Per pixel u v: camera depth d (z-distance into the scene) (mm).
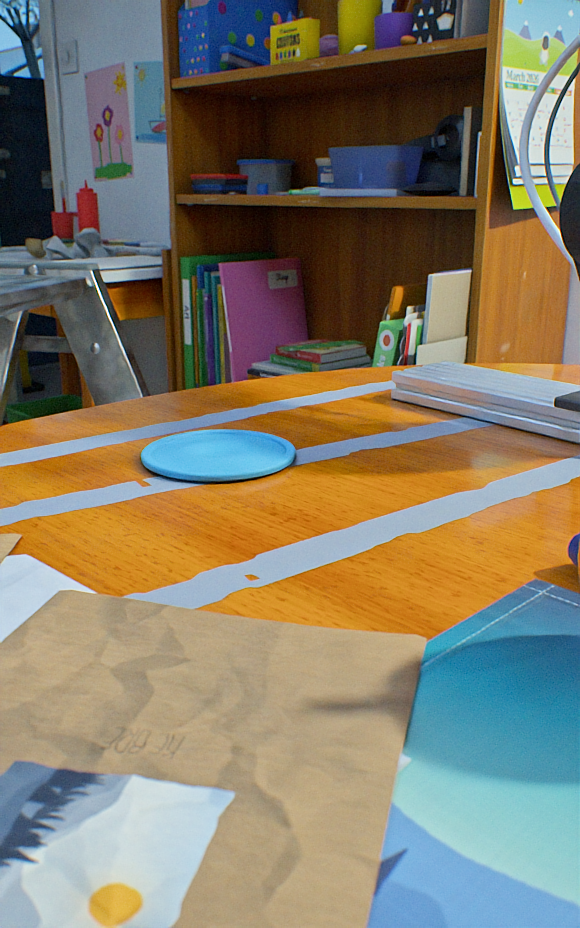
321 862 178
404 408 567
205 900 169
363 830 187
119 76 2302
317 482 423
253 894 170
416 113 1639
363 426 524
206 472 421
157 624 279
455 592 308
